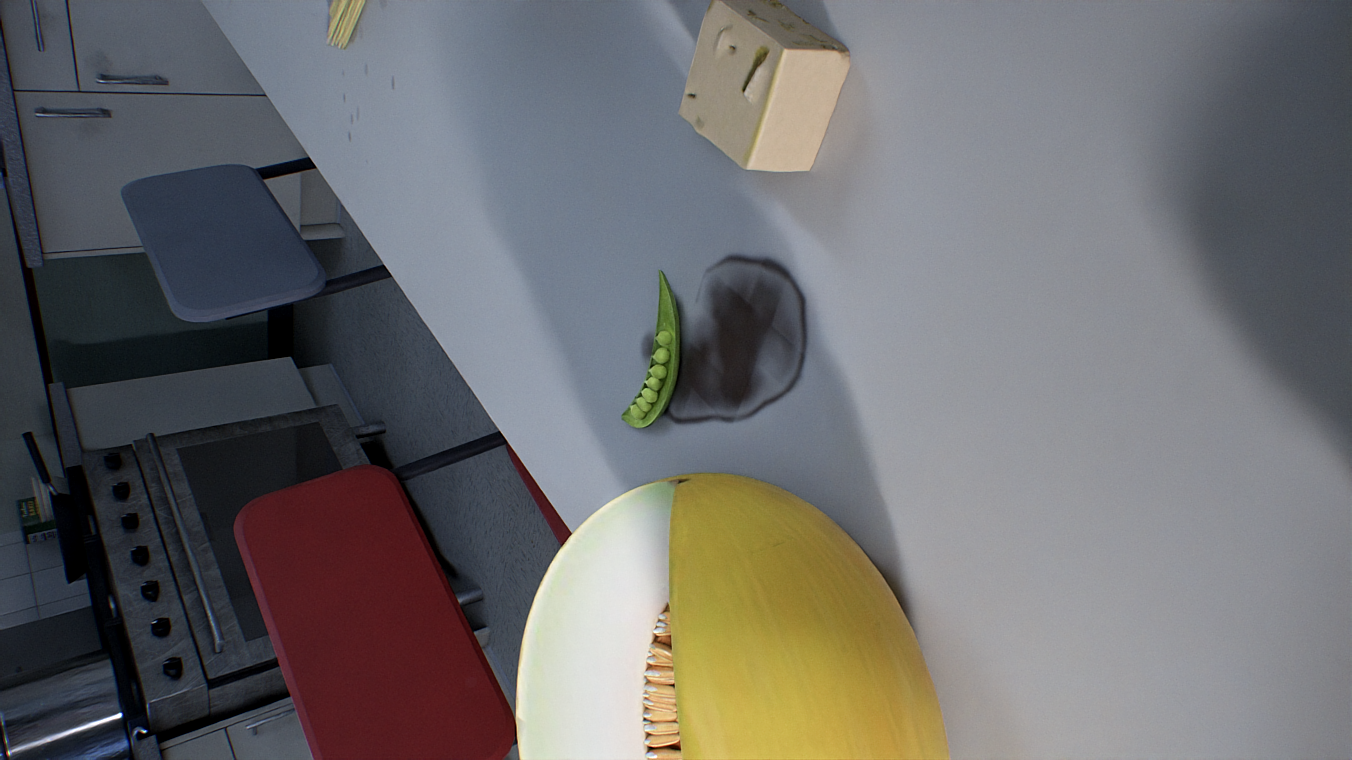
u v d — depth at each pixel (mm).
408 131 612
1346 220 200
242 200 1381
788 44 285
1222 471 230
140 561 2338
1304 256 207
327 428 2886
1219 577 235
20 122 2336
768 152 305
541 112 468
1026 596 283
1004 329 273
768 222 347
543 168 476
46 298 3207
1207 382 229
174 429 2920
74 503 2485
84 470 2549
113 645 2190
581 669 310
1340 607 214
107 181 2540
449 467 2669
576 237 461
